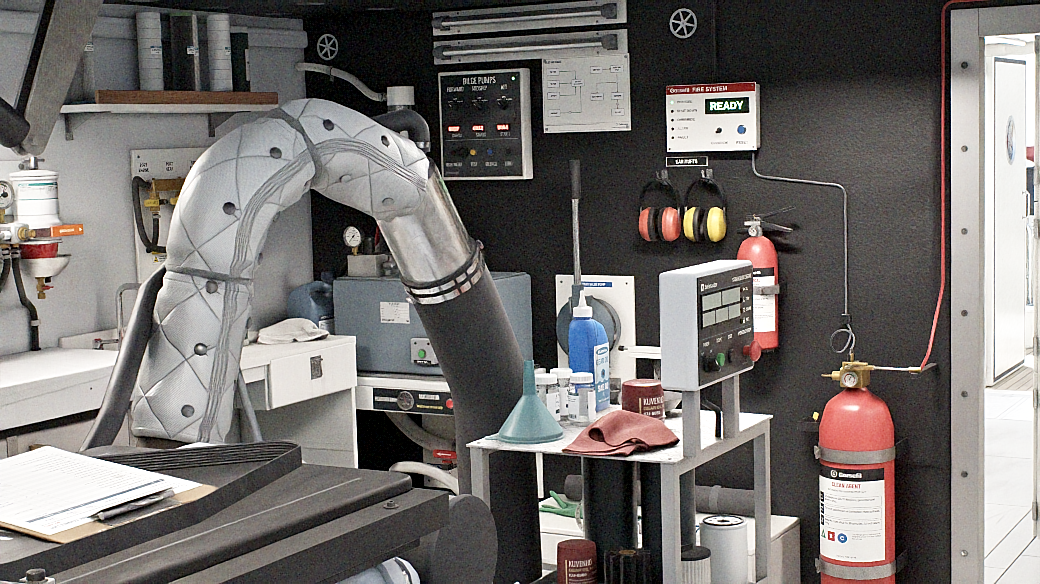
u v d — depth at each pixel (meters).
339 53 4.869
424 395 4.419
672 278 2.626
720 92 4.208
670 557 2.677
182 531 1.663
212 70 4.362
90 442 2.297
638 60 4.371
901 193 4.044
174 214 2.559
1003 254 8.446
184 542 1.617
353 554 1.718
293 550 1.638
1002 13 3.886
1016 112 8.634
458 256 2.880
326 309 4.645
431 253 2.850
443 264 2.868
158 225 4.301
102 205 4.193
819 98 4.124
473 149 4.609
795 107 4.160
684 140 4.274
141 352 2.478
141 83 4.221
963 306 4.010
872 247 4.096
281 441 2.016
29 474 1.855
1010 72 8.480
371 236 4.880
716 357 2.692
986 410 7.655
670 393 3.136
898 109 4.026
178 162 4.427
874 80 4.048
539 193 4.573
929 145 3.994
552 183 4.548
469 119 4.605
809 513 4.260
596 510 3.129
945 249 4.014
